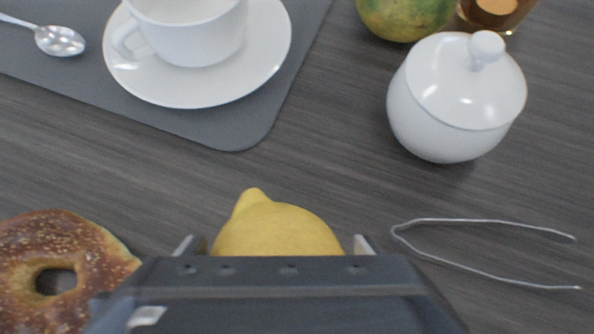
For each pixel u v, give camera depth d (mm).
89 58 314
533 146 296
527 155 292
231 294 114
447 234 263
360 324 102
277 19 318
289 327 101
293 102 306
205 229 259
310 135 293
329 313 107
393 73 322
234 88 287
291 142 290
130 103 296
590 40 346
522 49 339
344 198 272
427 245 259
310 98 308
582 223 269
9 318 206
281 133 293
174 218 262
